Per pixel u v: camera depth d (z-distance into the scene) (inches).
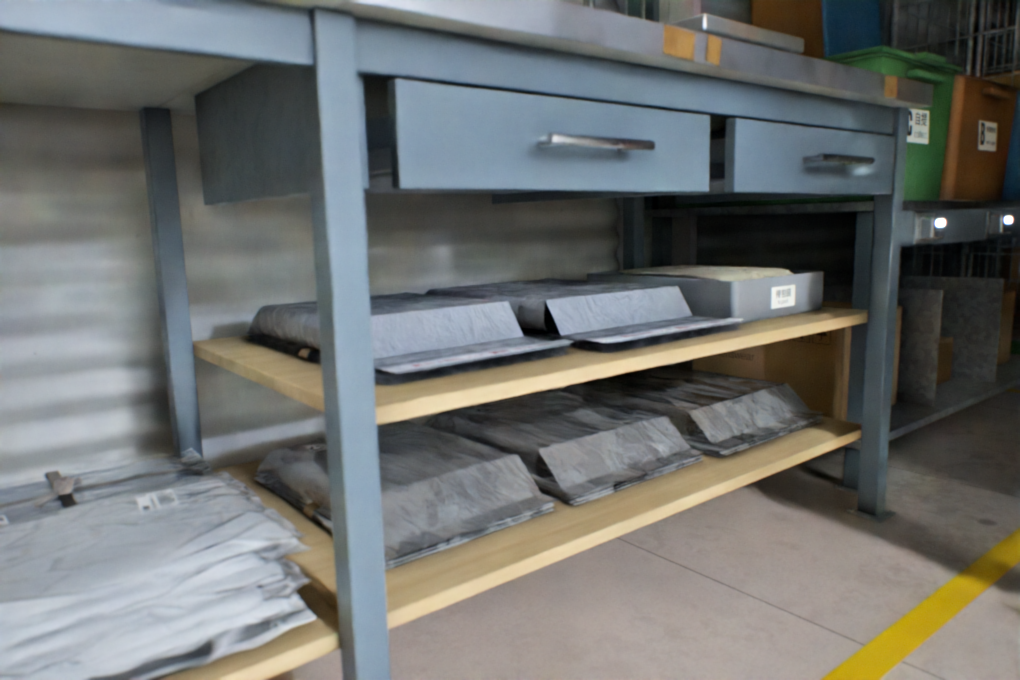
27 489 41.78
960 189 72.86
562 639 42.80
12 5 20.89
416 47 29.02
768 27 86.92
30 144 47.01
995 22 138.76
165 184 47.26
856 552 52.94
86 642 27.08
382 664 30.82
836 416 67.81
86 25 22.05
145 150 47.00
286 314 44.46
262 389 58.29
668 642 42.24
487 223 70.02
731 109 41.95
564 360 40.51
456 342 42.20
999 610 44.79
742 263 96.52
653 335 44.49
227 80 37.95
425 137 29.28
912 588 47.67
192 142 52.72
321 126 26.62
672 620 44.55
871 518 58.46
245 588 29.76
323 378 29.16
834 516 59.37
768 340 49.11
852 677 38.60
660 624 44.14
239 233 55.81
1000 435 79.78
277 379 37.67
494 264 71.27
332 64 26.55
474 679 39.24
